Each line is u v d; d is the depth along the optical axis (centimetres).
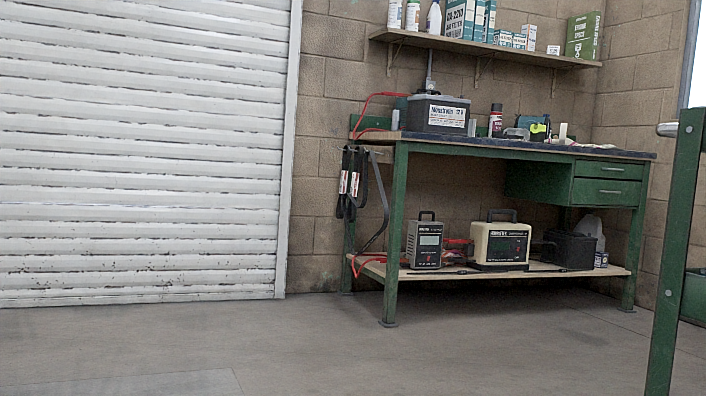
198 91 257.6
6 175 232.0
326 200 293.3
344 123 292.1
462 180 323.3
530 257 323.9
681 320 295.0
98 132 243.1
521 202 341.0
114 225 249.1
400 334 239.2
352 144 290.6
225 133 263.5
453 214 323.7
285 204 276.2
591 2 343.4
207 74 258.1
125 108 246.1
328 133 289.4
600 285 344.4
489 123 315.8
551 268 294.2
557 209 352.2
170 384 174.8
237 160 267.3
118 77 244.3
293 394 174.0
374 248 307.1
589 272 290.8
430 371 200.6
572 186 280.8
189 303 262.1
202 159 261.2
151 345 206.2
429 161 313.7
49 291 242.5
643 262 316.8
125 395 165.3
